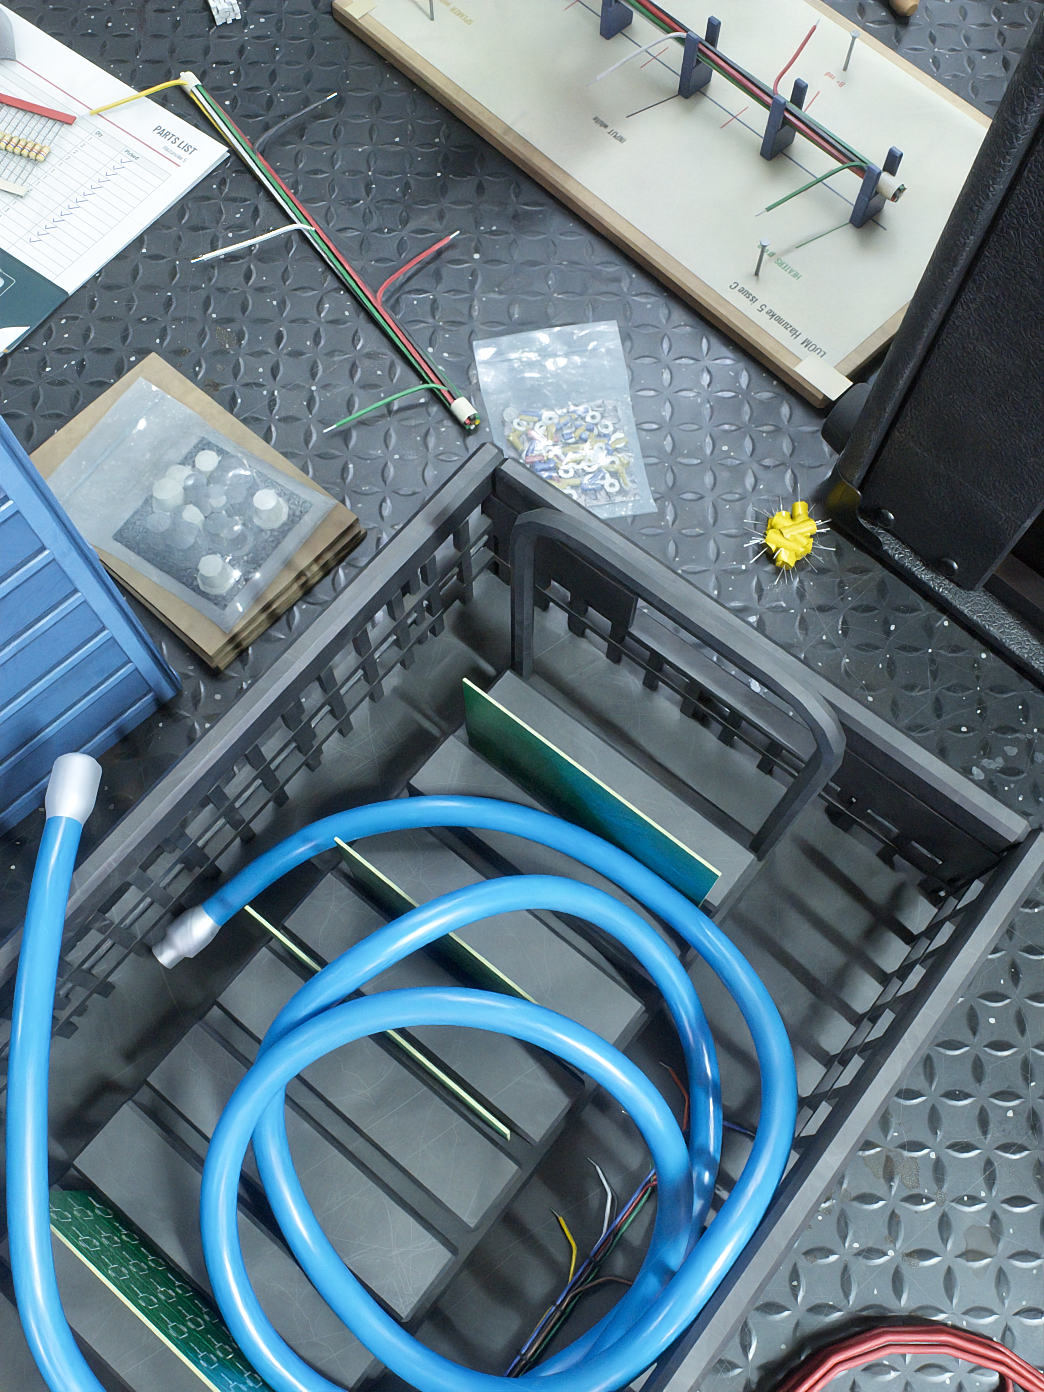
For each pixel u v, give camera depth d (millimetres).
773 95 684
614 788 536
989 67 751
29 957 424
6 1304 489
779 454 651
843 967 538
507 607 600
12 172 712
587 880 521
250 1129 434
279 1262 467
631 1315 458
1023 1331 501
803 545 619
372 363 671
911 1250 512
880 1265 510
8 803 556
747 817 563
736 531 634
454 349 674
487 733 522
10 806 558
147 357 657
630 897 519
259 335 677
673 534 633
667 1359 402
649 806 533
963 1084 536
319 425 656
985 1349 484
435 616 574
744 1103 517
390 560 498
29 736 530
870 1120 422
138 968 537
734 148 711
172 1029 527
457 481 512
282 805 563
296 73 747
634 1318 457
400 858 524
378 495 641
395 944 431
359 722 578
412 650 577
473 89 727
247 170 719
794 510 631
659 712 581
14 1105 408
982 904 451
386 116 735
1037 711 599
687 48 695
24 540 436
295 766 547
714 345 676
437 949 518
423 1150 482
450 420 658
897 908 548
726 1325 398
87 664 523
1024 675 606
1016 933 560
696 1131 498
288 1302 462
